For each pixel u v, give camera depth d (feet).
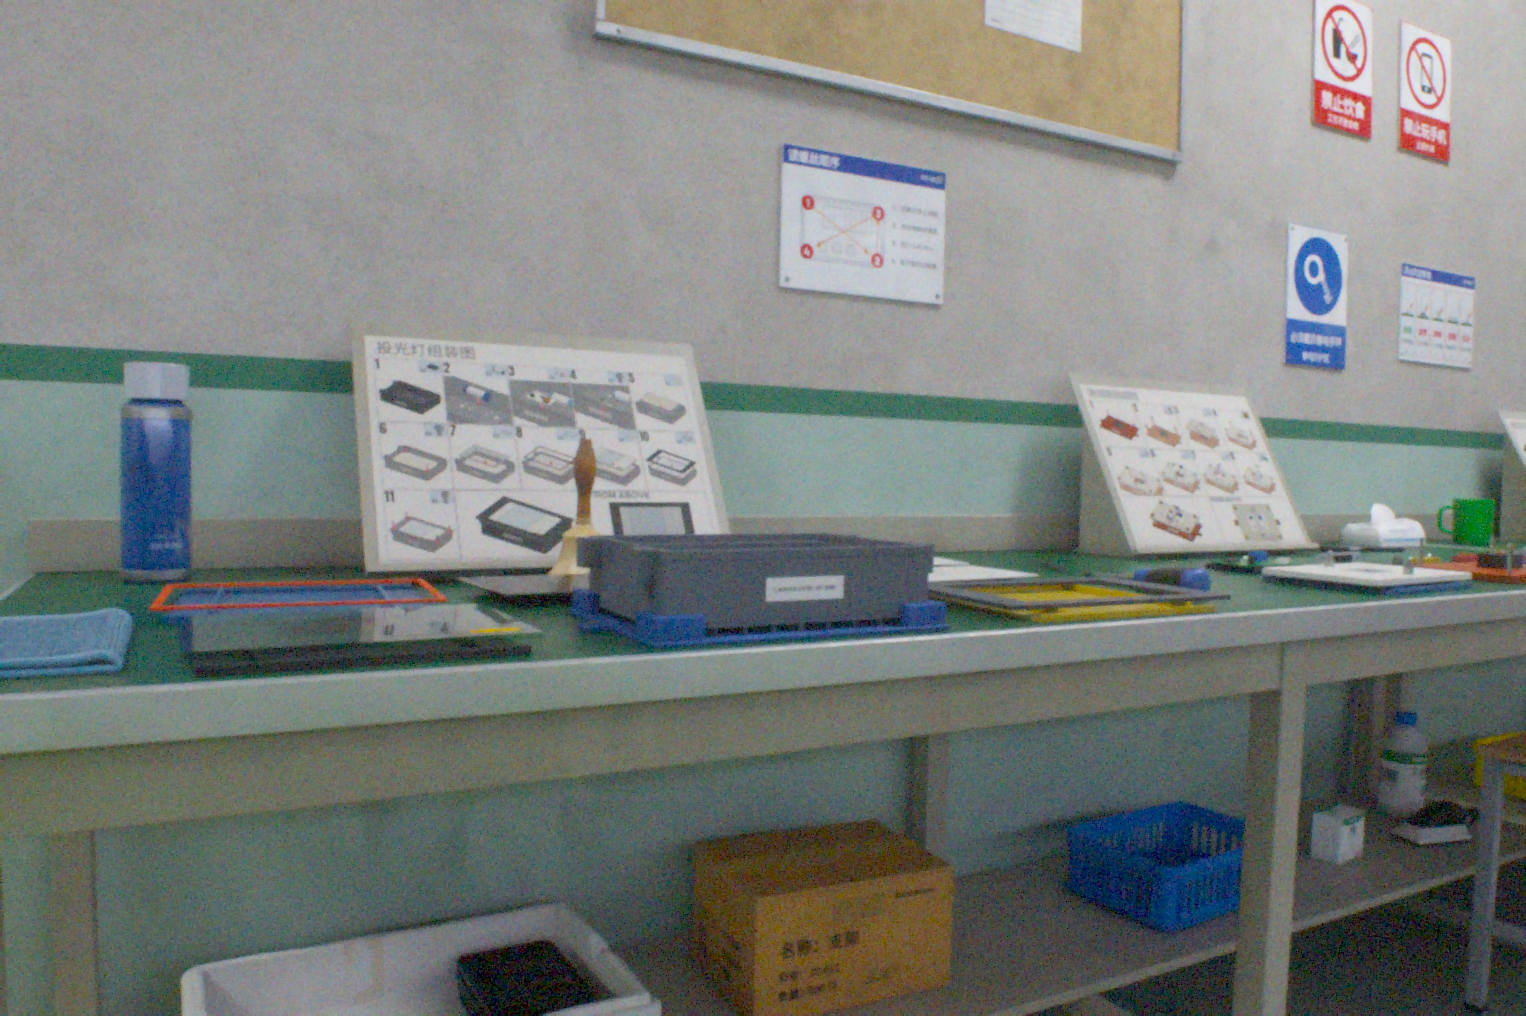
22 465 3.742
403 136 4.301
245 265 4.054
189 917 4.062
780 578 2.726
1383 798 6.841
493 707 2.266
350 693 2.129
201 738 2.006
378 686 2.154
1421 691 7.820
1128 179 6.173
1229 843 5.763
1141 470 5.706
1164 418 5.992
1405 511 7.610
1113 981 4.574
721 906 4.406
